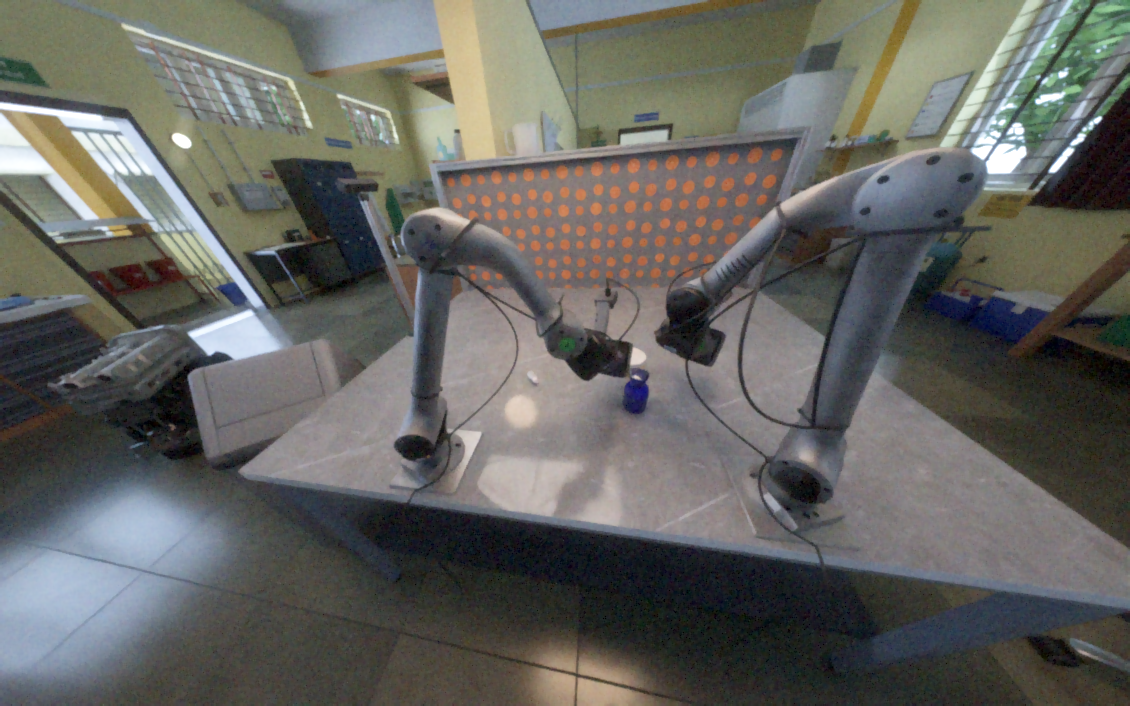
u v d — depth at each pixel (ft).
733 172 3.331
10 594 3.327
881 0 10.663
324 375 2.761
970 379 5.373
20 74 6.718
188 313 12.133
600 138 18.328
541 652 2.620
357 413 2.230
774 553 1.279
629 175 3.518
